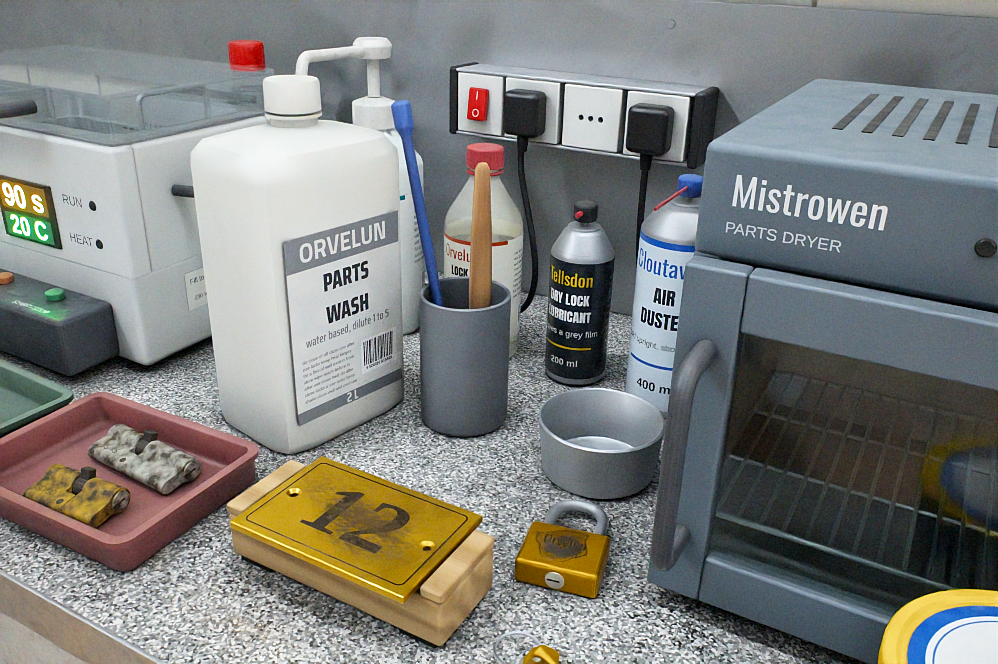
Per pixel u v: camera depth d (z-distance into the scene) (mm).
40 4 1143
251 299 578
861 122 449
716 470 441
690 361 396
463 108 828
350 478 528
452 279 663
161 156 687
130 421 638
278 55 974
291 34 954
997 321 353
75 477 558
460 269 728
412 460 622
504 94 775
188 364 750
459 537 479
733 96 742
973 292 366
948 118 465
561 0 788
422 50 879
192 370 740
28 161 703
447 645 461
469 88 817
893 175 365
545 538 517
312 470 534
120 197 663
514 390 721
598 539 518
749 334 406
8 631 531
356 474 531
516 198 885
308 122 581
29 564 511
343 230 590
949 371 367
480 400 639
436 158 917
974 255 360
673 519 419
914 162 368
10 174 722
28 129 698
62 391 649
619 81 764
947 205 359
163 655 450
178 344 747
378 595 462
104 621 471
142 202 682
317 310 593
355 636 465
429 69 882
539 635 469
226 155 553
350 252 601
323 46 938
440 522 490
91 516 532
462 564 459
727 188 402
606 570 519
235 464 566
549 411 620
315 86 575
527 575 502
